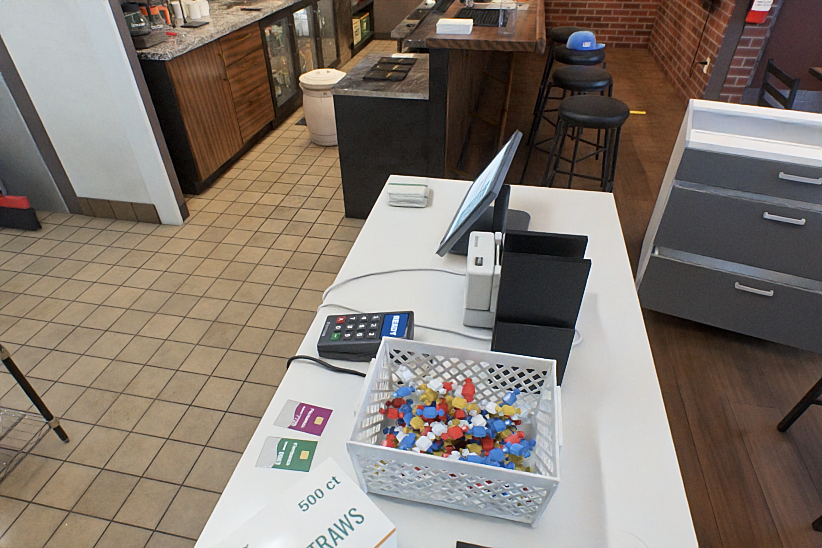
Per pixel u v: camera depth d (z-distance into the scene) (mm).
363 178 2942
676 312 2206
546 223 1316
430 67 2461
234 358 2194
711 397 1987
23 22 2487
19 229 3084
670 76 5226
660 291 2184
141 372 2137
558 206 1387
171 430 1902
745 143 1954
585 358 934
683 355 2169
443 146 2696
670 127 4249
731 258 2046
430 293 1093
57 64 2590
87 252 2872
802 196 1851
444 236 1182
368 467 737
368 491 732
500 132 3631
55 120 2809
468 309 975
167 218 3079
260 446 795
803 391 2004
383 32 6888
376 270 1163
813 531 1568
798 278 2232
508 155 1153
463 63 3024
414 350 792
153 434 1889
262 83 3965
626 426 814
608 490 728
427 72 2867
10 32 2535
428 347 781
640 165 3671
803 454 1782
